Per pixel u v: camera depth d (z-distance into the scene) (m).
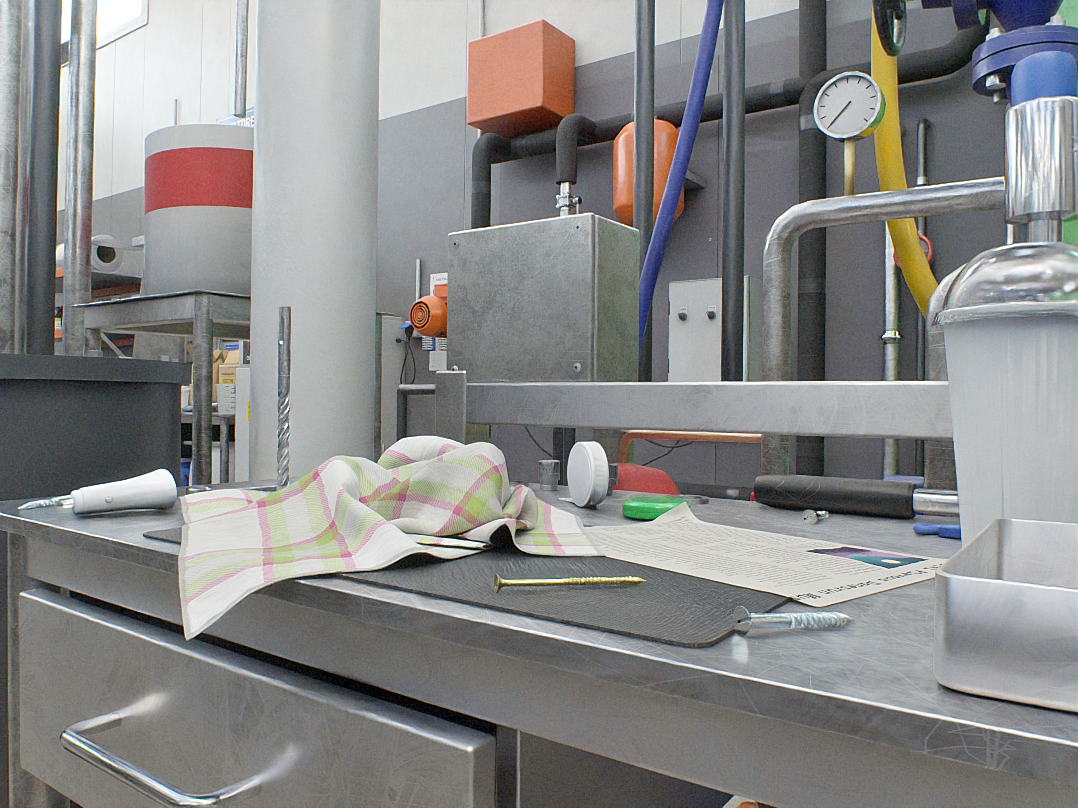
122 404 0.874
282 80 1.013
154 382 0.916
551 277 0.924
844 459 2.820
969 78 2.594
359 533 0.427
